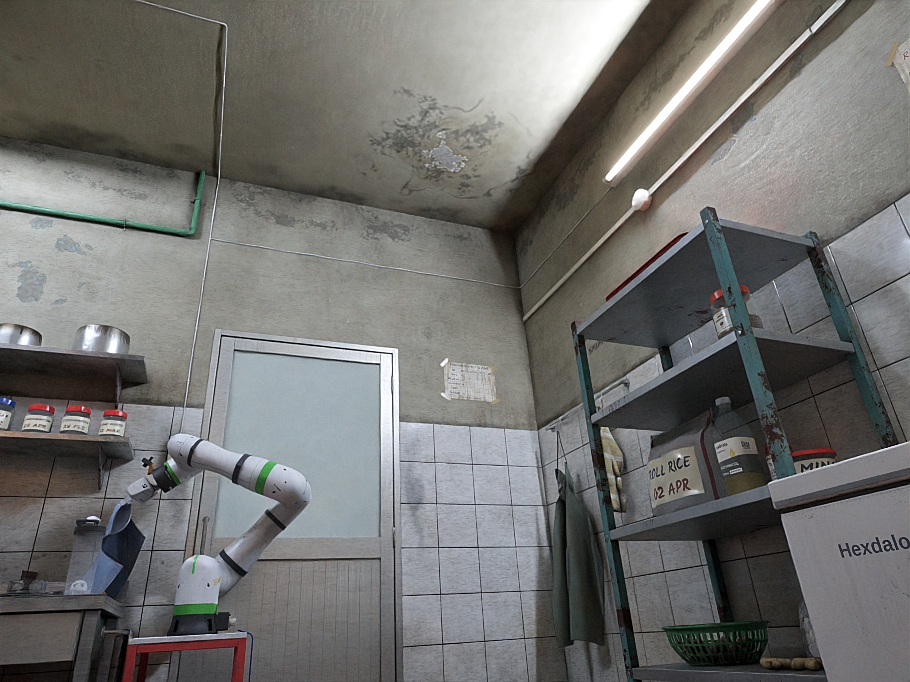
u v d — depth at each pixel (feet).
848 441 5.381
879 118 5.447
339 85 8.934
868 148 5.513
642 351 8.210
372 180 10.824
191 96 8.958
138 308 9.031
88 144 9.681
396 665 8.203
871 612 3.146
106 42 8.091
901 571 3.033
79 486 7.763
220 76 8.675
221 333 9.319
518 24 8.204
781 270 6.121
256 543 7.378
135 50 8.223
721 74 7.389
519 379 11.011
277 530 7.519
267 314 9.750
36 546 7.328
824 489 3.440
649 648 7.442
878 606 3.117
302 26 8.046
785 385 5.942
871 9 5.638
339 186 10.917
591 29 8.337
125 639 6.377
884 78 5.446
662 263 5.880
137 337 8.842
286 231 10.560
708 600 6.662
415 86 9.030
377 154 10.251
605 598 8.363
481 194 11.343
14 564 7.175
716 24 7.570
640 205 8.418
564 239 10.549
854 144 5.646
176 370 8.841
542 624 9.198
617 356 8.727
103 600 5.682
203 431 8.598
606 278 9.210
